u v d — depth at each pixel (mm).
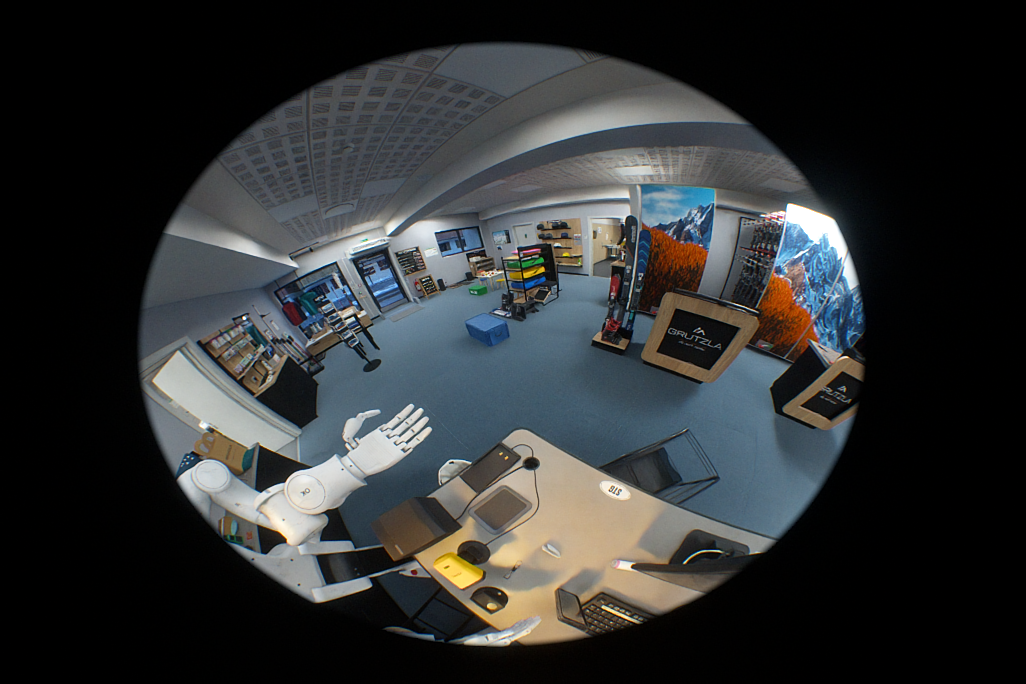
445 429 1573
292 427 1426
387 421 1708
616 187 2463
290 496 82
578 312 3104
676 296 1110
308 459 1191
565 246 4816
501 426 1533
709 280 2573
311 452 1284
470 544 243
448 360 2516
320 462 1185
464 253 6067
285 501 76
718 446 762
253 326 1541
